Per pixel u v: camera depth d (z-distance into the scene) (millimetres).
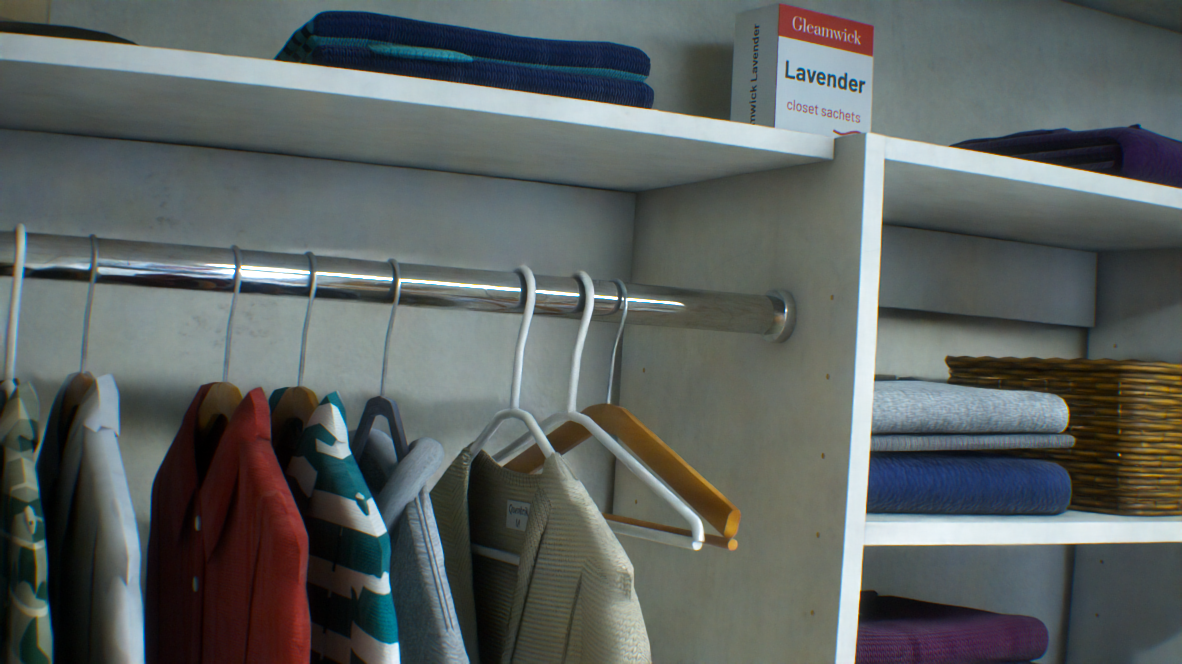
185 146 1444
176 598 1247
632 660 1076
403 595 1138
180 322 1472
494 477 1334
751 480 1418
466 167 1525
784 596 1359
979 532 1353
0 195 1370
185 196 1445
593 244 1623
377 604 1008
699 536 1120
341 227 1510
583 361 1650
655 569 1559
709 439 1486
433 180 1550
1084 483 1562
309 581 1118
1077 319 1903
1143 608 1805
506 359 1614
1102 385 1538
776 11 1546
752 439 1421
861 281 1294
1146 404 1506
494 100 1203
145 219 1429
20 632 915
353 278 1210
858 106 1595
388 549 1029
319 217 1501
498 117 1223
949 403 1429
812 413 1341
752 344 1431
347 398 1543
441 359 1584
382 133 1333
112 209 1416
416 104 1182
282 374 1515
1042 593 1919
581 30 1648
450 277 1245
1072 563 1940
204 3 1477
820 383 1334
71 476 1055
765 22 1559
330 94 1154
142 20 1452
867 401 1297
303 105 1207
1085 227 1675
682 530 1195
